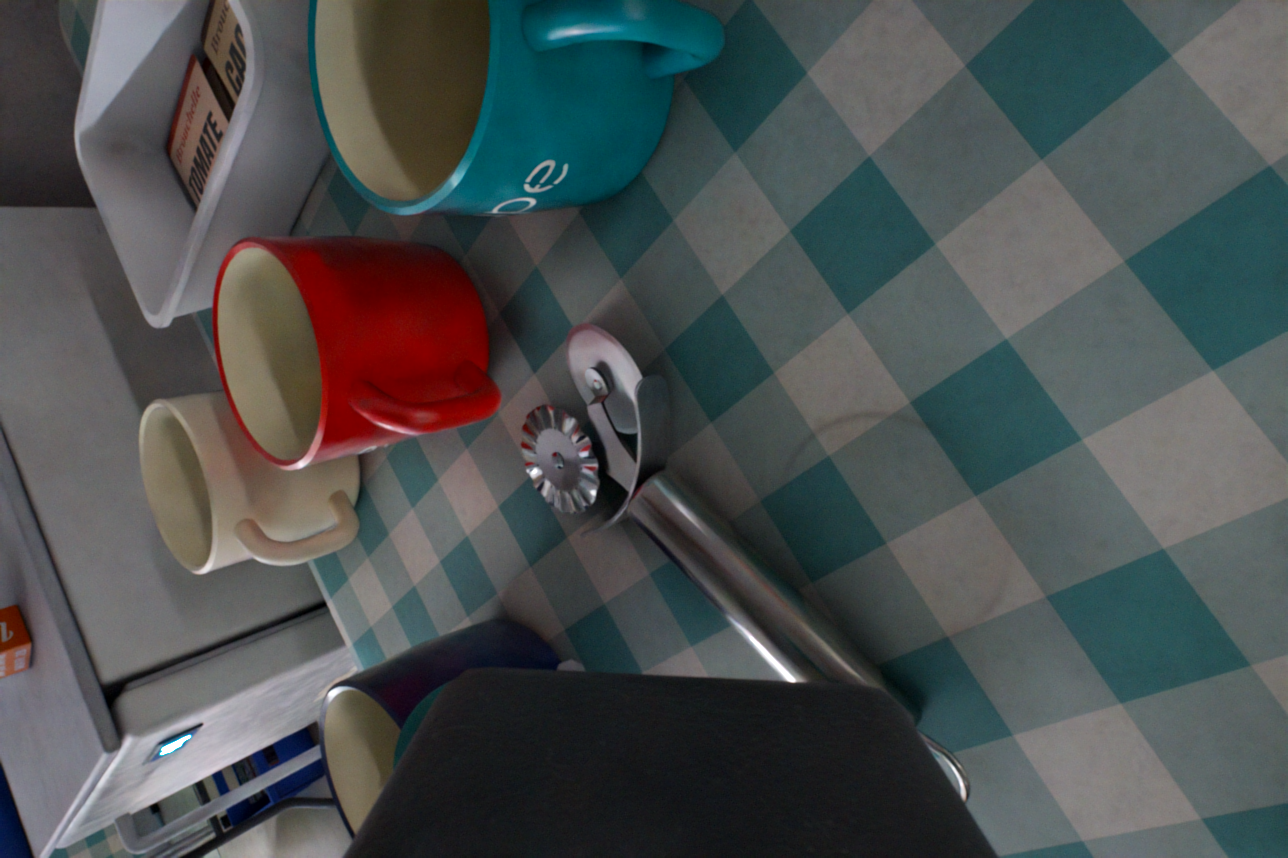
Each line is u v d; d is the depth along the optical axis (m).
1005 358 0.209
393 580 0.438
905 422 0.230
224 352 0.336
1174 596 0.194
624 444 0.286
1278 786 0.188
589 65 0.218
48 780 0.703
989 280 0.208
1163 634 0.197
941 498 0.227
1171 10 0.173
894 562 0.241
